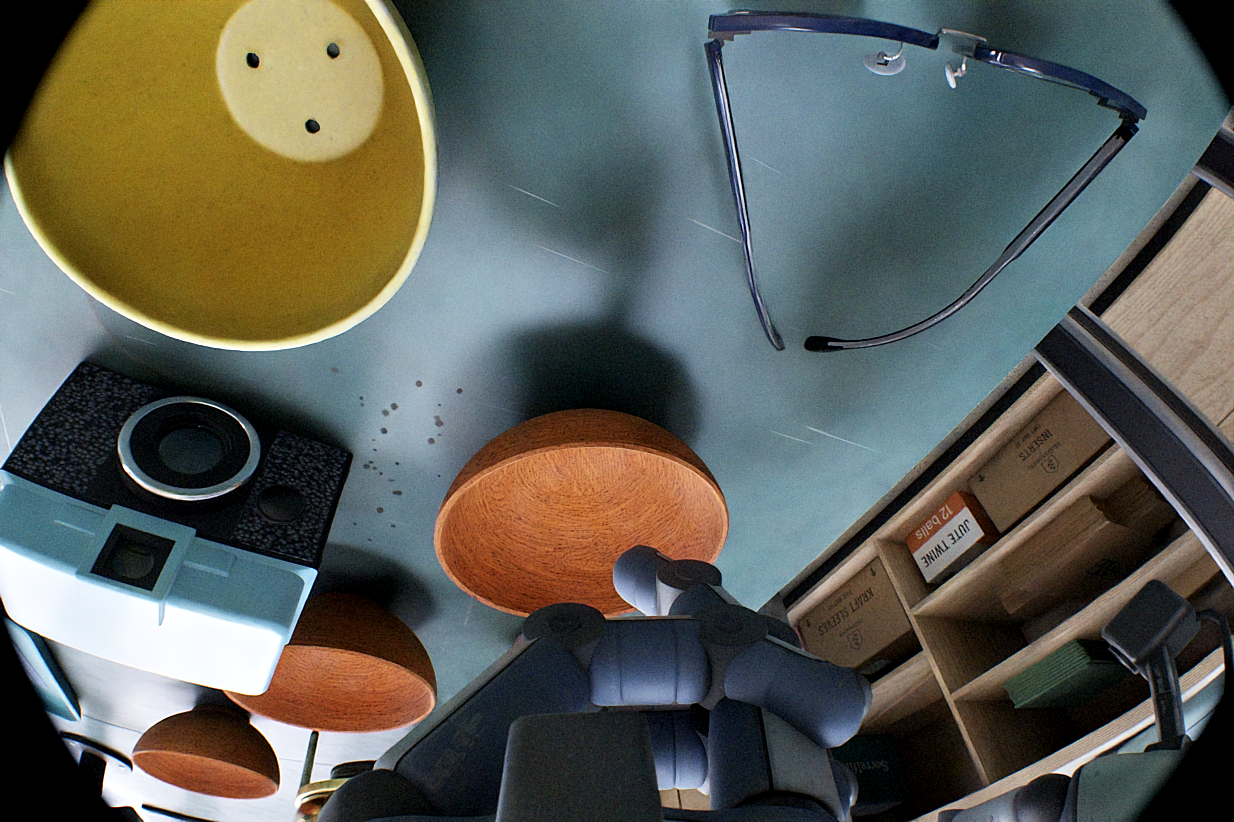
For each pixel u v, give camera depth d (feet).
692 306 0.751
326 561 1.013
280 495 0.715
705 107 0.593
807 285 0.750
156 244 0.454
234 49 0.487
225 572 0.620
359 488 0.900
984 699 4.791
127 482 0.611
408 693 1.132
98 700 1.353
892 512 6.108
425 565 1.050
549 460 0.869
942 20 0.553
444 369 0.771
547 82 0.560
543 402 0.828
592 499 0.932
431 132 0.364
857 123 0.618
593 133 0.598
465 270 0.682
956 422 0.961
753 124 0.609
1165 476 2.178
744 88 0.584
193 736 1.214
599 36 0.538
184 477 0.638
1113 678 4.436
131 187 0.443
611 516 0.936
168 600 0.571
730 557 1.144
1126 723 3.299
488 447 0.695
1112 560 4.600
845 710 0.318
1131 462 4.165
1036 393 4.830
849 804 0.342
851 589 6.394
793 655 0.352
